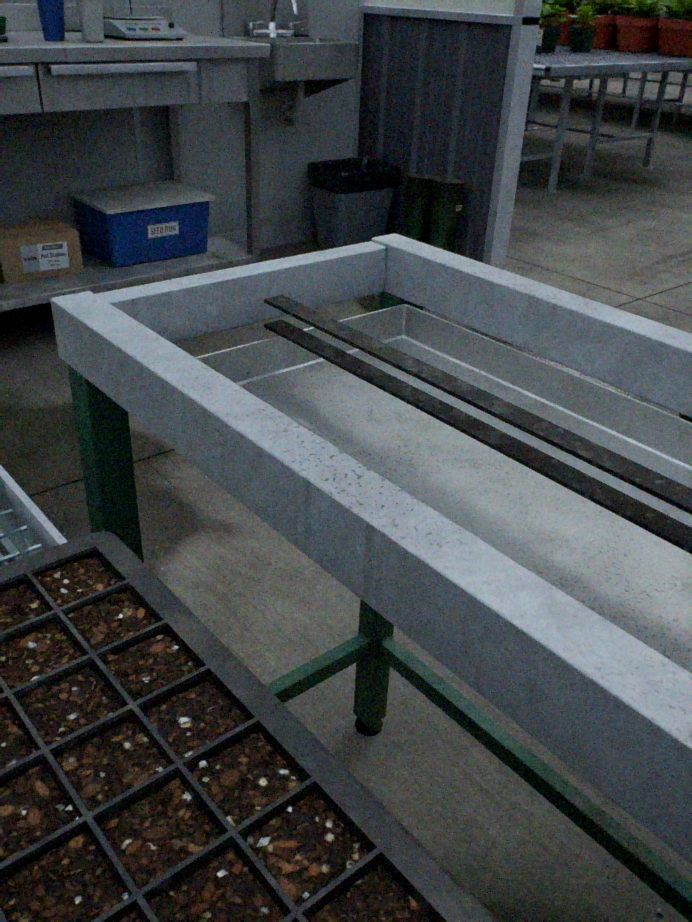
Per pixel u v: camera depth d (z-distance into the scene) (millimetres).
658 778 358
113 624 336
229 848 252
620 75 4504
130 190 2966
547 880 1162
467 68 3324
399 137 3726
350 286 968
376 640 1263
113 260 2836
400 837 253
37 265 2690
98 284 2693
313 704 1428
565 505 685
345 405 830
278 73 3092
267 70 3118
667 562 621
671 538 563
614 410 793
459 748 1358
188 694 306
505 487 706
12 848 249
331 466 523
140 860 248
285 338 859
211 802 261
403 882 242
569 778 1314
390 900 240
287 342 886
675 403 745
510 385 886
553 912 1122
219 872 245
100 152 3156
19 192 3026
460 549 451
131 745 284
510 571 436
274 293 900
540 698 402
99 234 2846
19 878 241
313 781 269
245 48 2648
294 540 545
